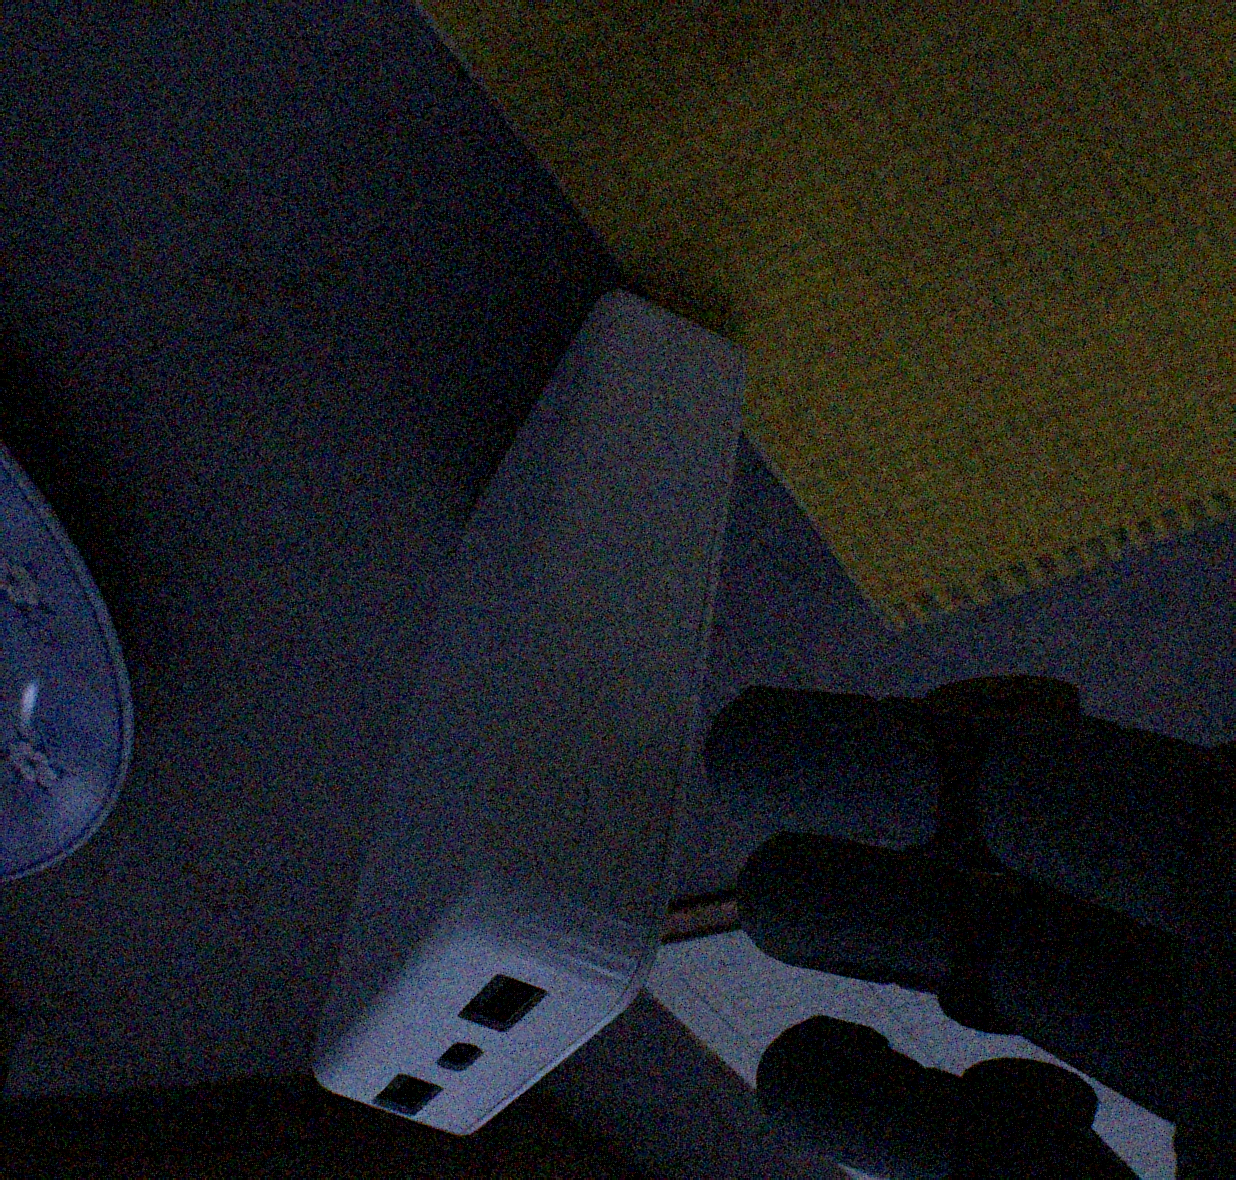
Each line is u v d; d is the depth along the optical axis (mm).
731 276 228
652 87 206
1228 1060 66
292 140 222
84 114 220
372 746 328
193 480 276
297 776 340
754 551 274
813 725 136
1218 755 105
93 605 273
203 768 342
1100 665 286
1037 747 119
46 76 215
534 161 221
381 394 257
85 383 261
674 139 212
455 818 173
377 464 268
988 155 207
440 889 165
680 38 199
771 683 299
